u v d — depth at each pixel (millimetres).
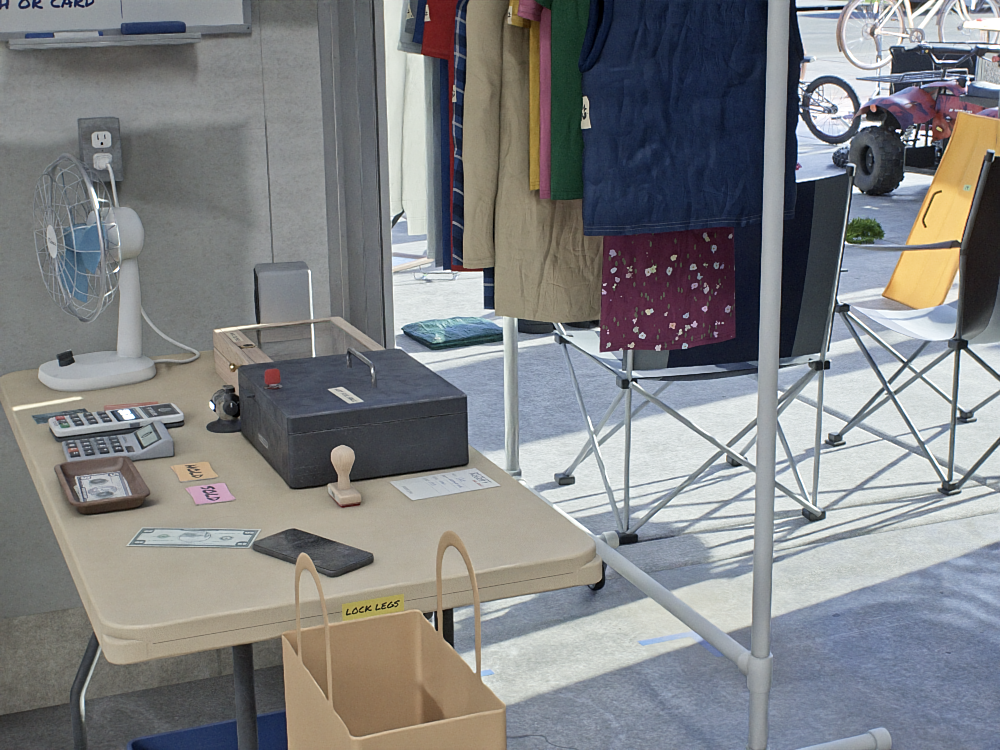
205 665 3362
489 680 3340
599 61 2568
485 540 2038
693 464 4682
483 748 1597
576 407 5267
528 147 2973
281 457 2262
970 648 3455
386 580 1915
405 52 3410
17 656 3207
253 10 3085
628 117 2595
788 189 2750
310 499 2197
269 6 3094
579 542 2026
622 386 3969
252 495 2216
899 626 3570
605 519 4252
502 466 4691
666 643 3502
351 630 1809
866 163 9464
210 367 2887
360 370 2428
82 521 2127
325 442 2232
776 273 2488
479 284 7159
